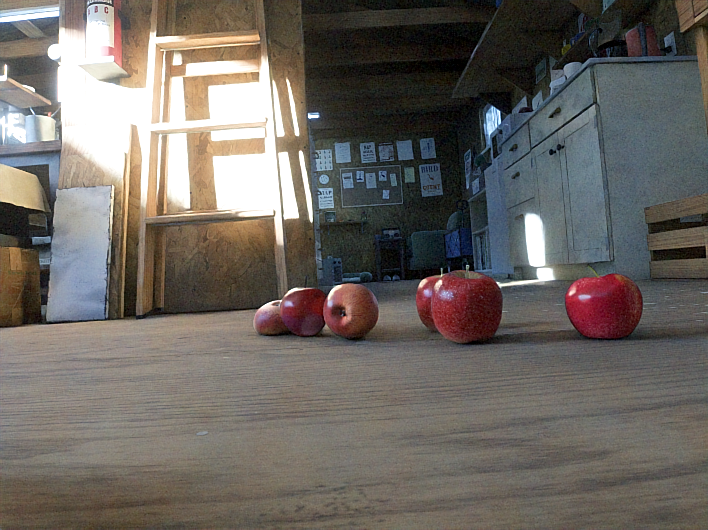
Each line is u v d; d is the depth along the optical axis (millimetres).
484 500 160
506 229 3017
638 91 1772
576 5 2634
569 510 149
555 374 340
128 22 1509
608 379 313
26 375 468
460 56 4232
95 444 243
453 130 6475
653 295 985
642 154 1762
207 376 417
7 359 597
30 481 196
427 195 6439
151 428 268
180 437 249
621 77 1775
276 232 1325
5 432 270
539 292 1389
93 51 1410
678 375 307
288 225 1501
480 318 485
